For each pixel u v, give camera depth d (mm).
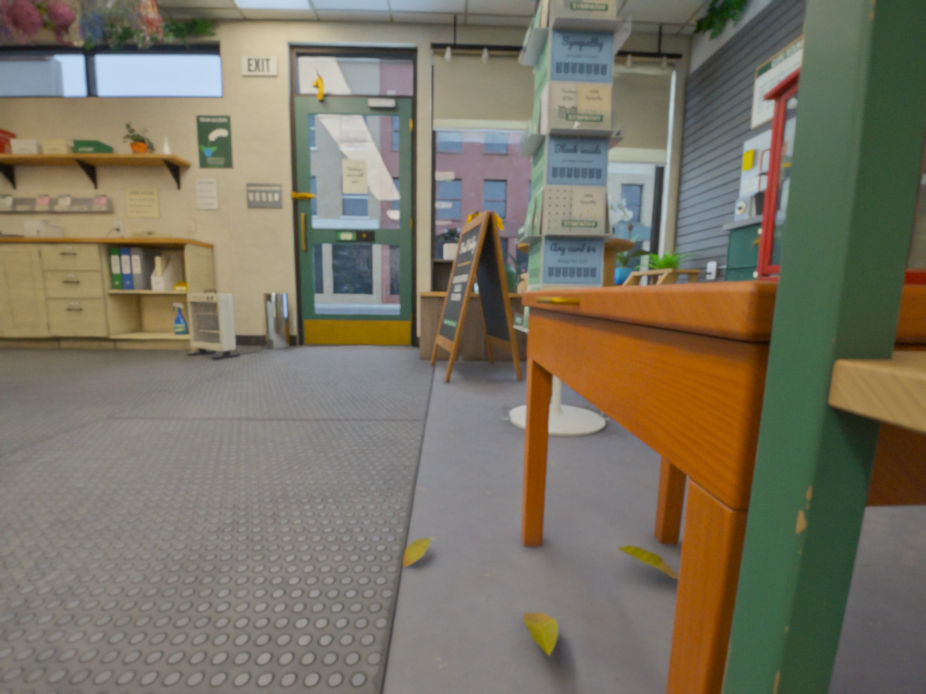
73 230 3376
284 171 3365
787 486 156
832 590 154
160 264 3174
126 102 3246
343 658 509
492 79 3299
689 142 3313
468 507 896
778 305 162
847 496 148
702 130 3139
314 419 1489
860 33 127
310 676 483
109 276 3147
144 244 3167
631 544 766
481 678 490
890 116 129
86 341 3213
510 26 3259
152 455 1133
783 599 157
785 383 158
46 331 3123
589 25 1234
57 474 998
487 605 610
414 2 3007
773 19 2418
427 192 3427
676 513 757
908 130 130
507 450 1232
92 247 3044
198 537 757
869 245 135
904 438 201
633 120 3377
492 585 653
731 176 2814
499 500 929
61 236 3228
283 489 953
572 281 1366
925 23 125
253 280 3485
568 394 1949
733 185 2794
